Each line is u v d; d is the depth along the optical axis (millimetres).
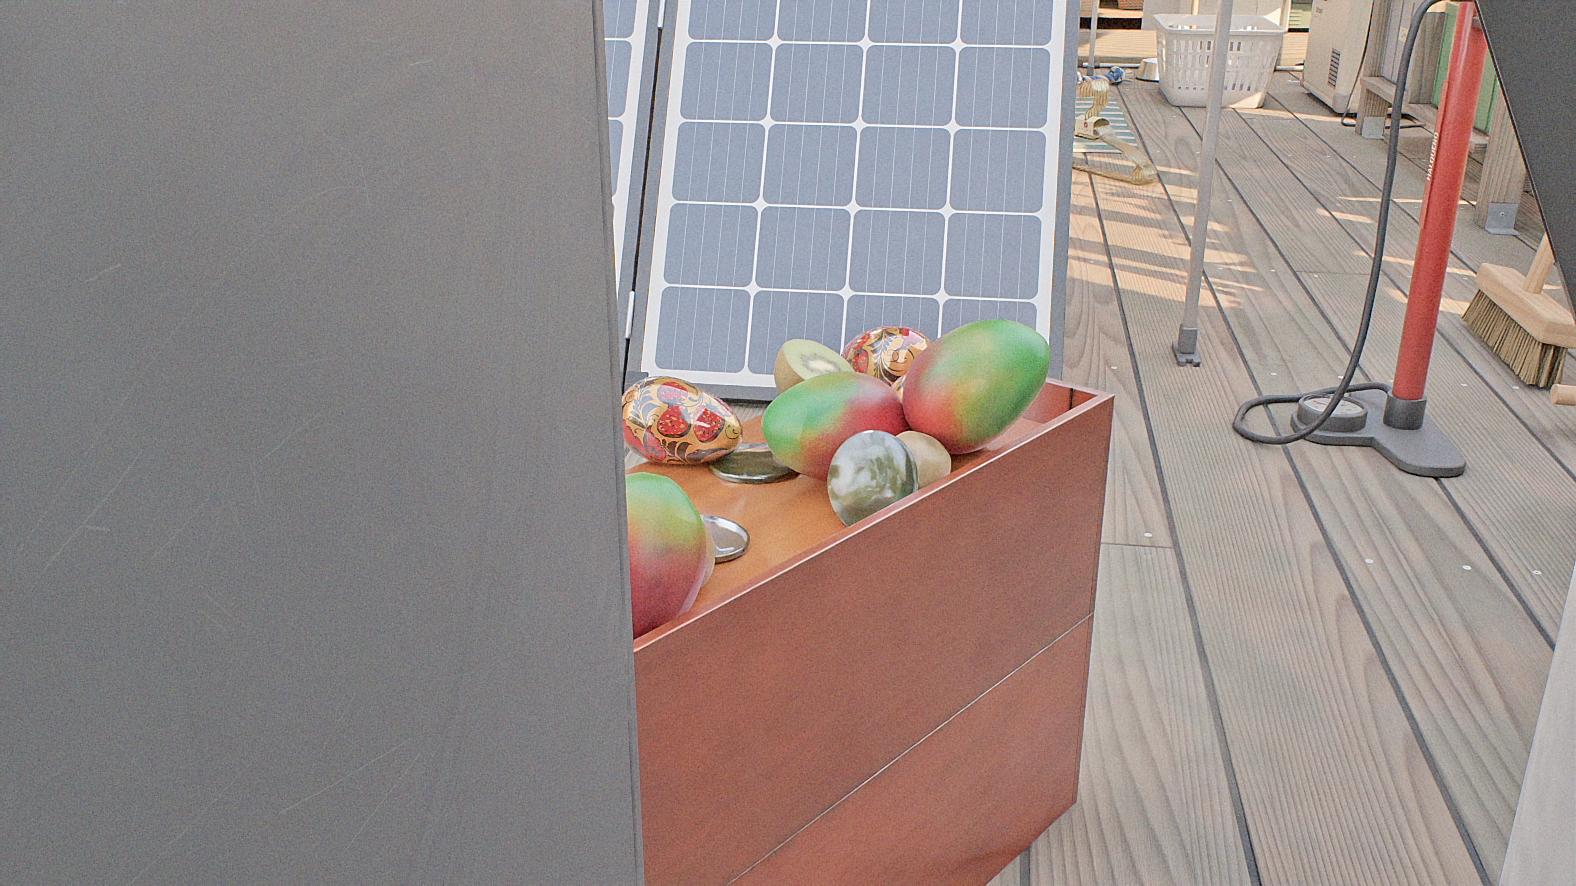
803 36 1802
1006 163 1736
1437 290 1570
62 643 175
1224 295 2205
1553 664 454
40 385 168
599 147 397
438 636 297
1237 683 1141
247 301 213
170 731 200
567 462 381
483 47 303
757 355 1733
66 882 178
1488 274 1978
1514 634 1217
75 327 174
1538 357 1785
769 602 651
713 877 671
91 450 178
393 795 278
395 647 275
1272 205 2810
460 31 290
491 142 311
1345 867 929
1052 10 1765
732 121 1794
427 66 275
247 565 218
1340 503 1471
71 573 176
